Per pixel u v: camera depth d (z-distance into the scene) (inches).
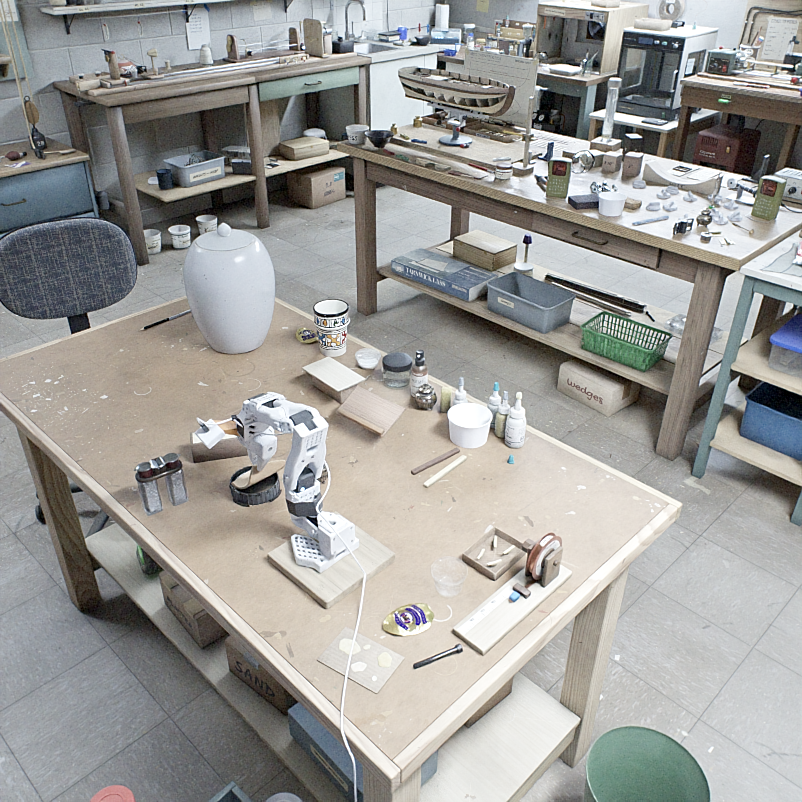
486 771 62.85
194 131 186.30
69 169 151.21
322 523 48.94
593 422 117.56
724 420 107.11
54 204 151.75
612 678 79.07
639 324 117.89
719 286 95.89
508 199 110.72
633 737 62.87
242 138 196.41
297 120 206.22
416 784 46.17
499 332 141.73
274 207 197.69
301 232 183.18
